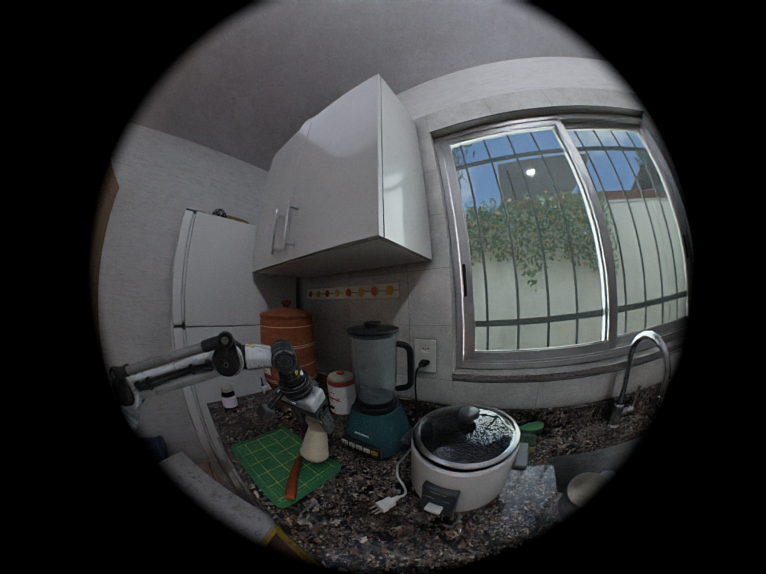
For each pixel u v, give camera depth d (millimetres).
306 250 515
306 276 979
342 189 461
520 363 500
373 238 404
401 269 725
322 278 965
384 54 578
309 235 515
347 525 146
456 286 654
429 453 238
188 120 564
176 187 732
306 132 667
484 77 576
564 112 413
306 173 584
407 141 608
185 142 706
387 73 706
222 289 664
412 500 221
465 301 639
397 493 246
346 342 837
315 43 453
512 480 212
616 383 256
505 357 539
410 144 632
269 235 685
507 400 464
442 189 705
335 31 406
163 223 677
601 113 301
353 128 482
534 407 409
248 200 1305
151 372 117
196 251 561
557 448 245
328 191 493
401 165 525
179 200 772
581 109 351
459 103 649
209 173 961
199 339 529
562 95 374
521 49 390
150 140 417
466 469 186
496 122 594
